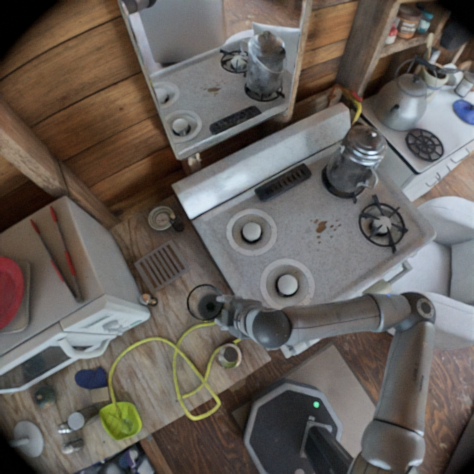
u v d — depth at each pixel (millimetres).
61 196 736
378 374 1618
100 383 804
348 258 934
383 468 375
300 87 1130
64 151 780
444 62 1361
